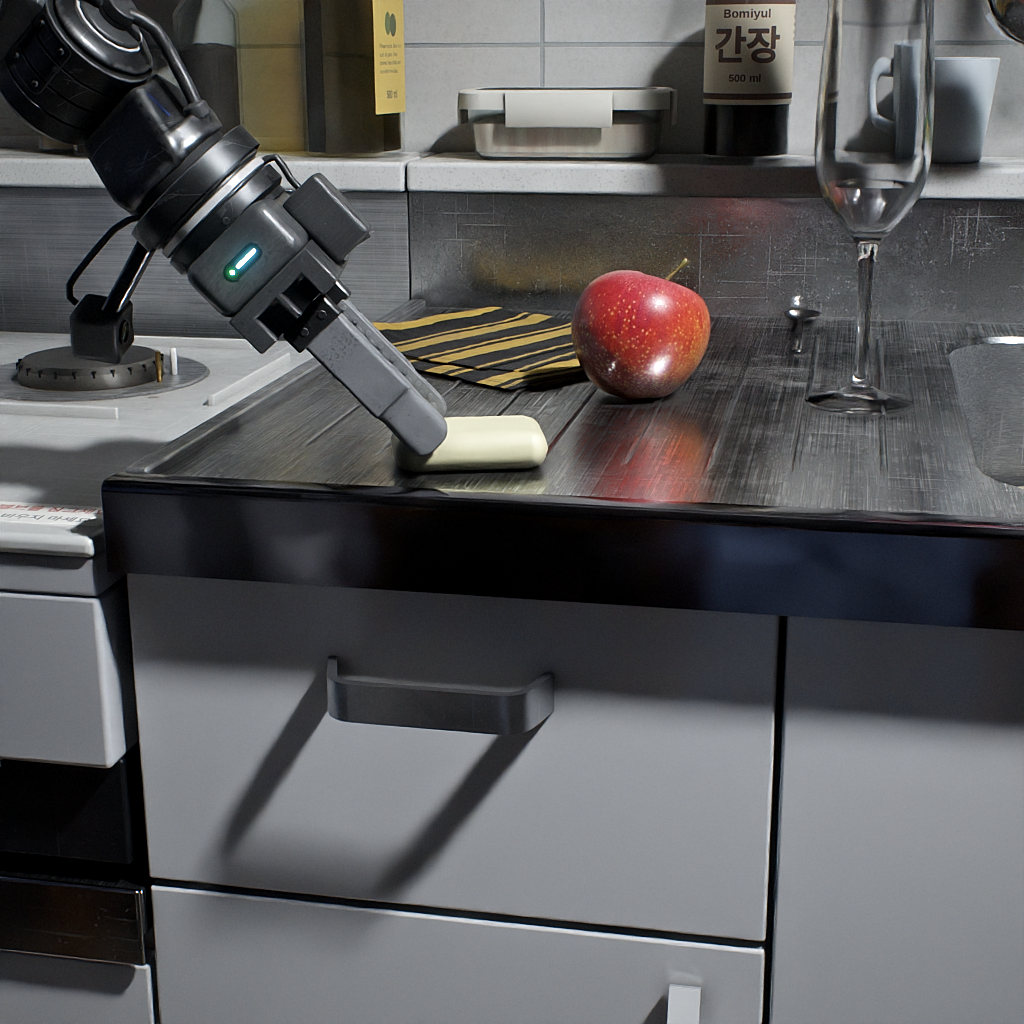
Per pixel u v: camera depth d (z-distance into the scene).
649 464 0.769
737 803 0.718
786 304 1.160
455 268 1.203
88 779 0.785
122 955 0.802
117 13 0.697
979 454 1.098
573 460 0.777
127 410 0.982
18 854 0.831
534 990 0.766
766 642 0.695
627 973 0.753
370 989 0.785
